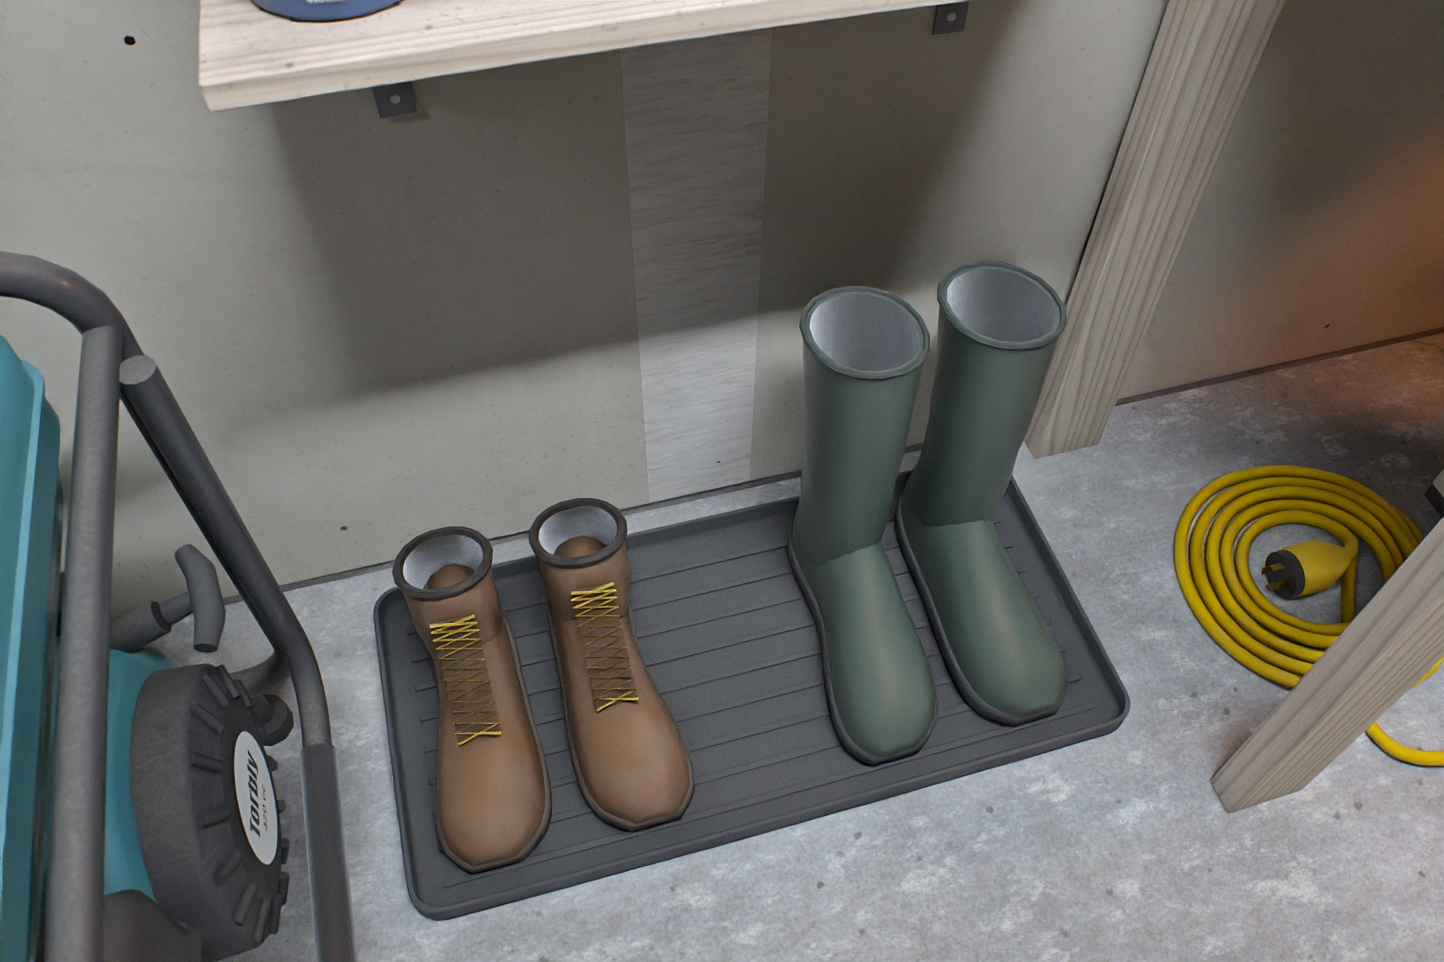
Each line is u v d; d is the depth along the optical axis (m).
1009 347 0.970
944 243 1.119
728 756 1.151
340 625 1.232
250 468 1.084
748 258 1.059
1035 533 1.302
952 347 1.016
